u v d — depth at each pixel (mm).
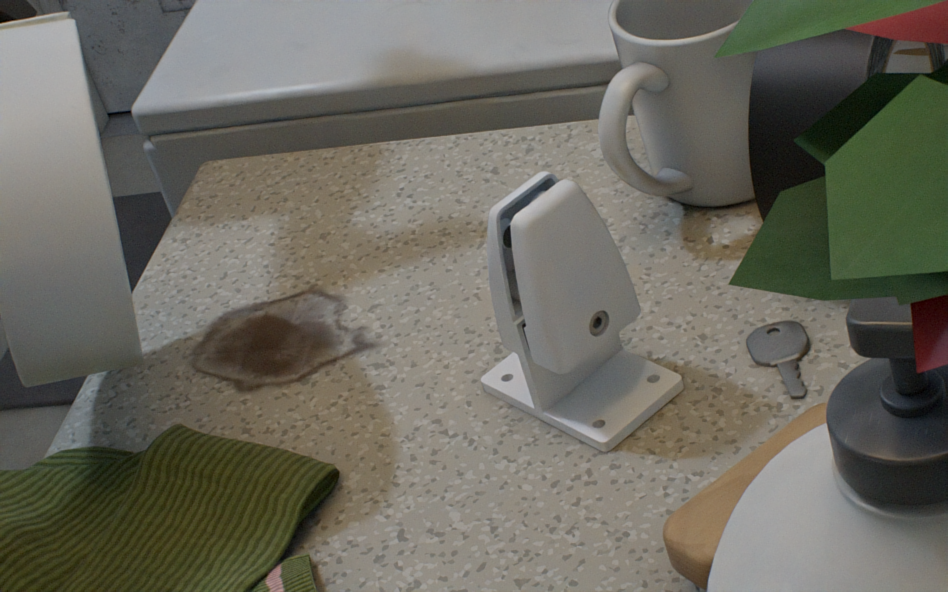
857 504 514
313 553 872
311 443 932
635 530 833
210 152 1219
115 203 2990
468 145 1101
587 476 866
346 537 875
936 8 370
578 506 853
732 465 849
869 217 297
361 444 922
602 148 953
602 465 869
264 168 1137
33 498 929
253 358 994
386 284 1017
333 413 945
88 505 921
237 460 905
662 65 950
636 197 1022
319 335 997
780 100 873
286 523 873
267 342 1002
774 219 357
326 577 858
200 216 1114
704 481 845
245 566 861
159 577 867
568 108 1148
